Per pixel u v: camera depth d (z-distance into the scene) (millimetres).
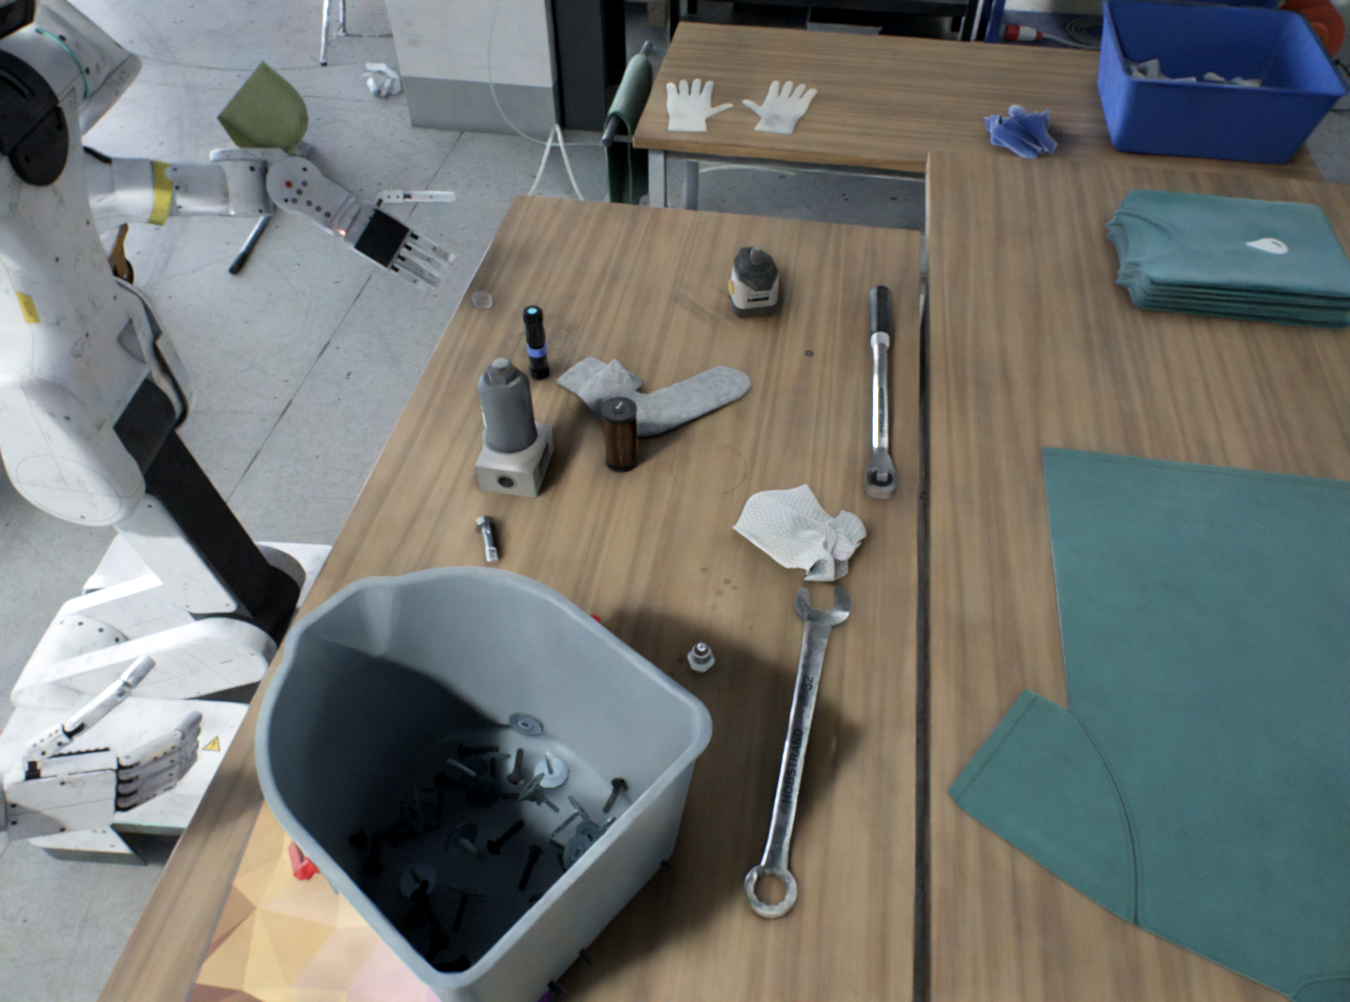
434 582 956
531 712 1101
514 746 1115
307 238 3307
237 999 942
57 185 1102
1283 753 1110
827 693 1167
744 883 1018
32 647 2221
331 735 967
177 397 1419
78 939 1799
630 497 1376
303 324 2999
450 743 1118
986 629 1228
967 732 1133
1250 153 2060
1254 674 1179
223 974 957
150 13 4525
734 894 1010
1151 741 1120
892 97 2274
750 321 1640
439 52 3579
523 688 1072
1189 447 1442
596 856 767
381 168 3609
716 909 1000
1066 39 4060
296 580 1704
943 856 1036
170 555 1478
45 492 1306
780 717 1146
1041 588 1270
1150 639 1213
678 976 958
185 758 980
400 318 3018
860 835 1052
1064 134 2159
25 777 870
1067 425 1473
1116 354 1583
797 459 1426
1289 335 1615
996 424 1474
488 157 3661
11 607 2295
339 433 2682
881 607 1251
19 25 992
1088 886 1010
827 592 1266
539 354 1501
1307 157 2093
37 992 1739
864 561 1300
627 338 1610
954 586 1273
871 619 1238
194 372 2850
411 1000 942
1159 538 1320
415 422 1478
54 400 1181
